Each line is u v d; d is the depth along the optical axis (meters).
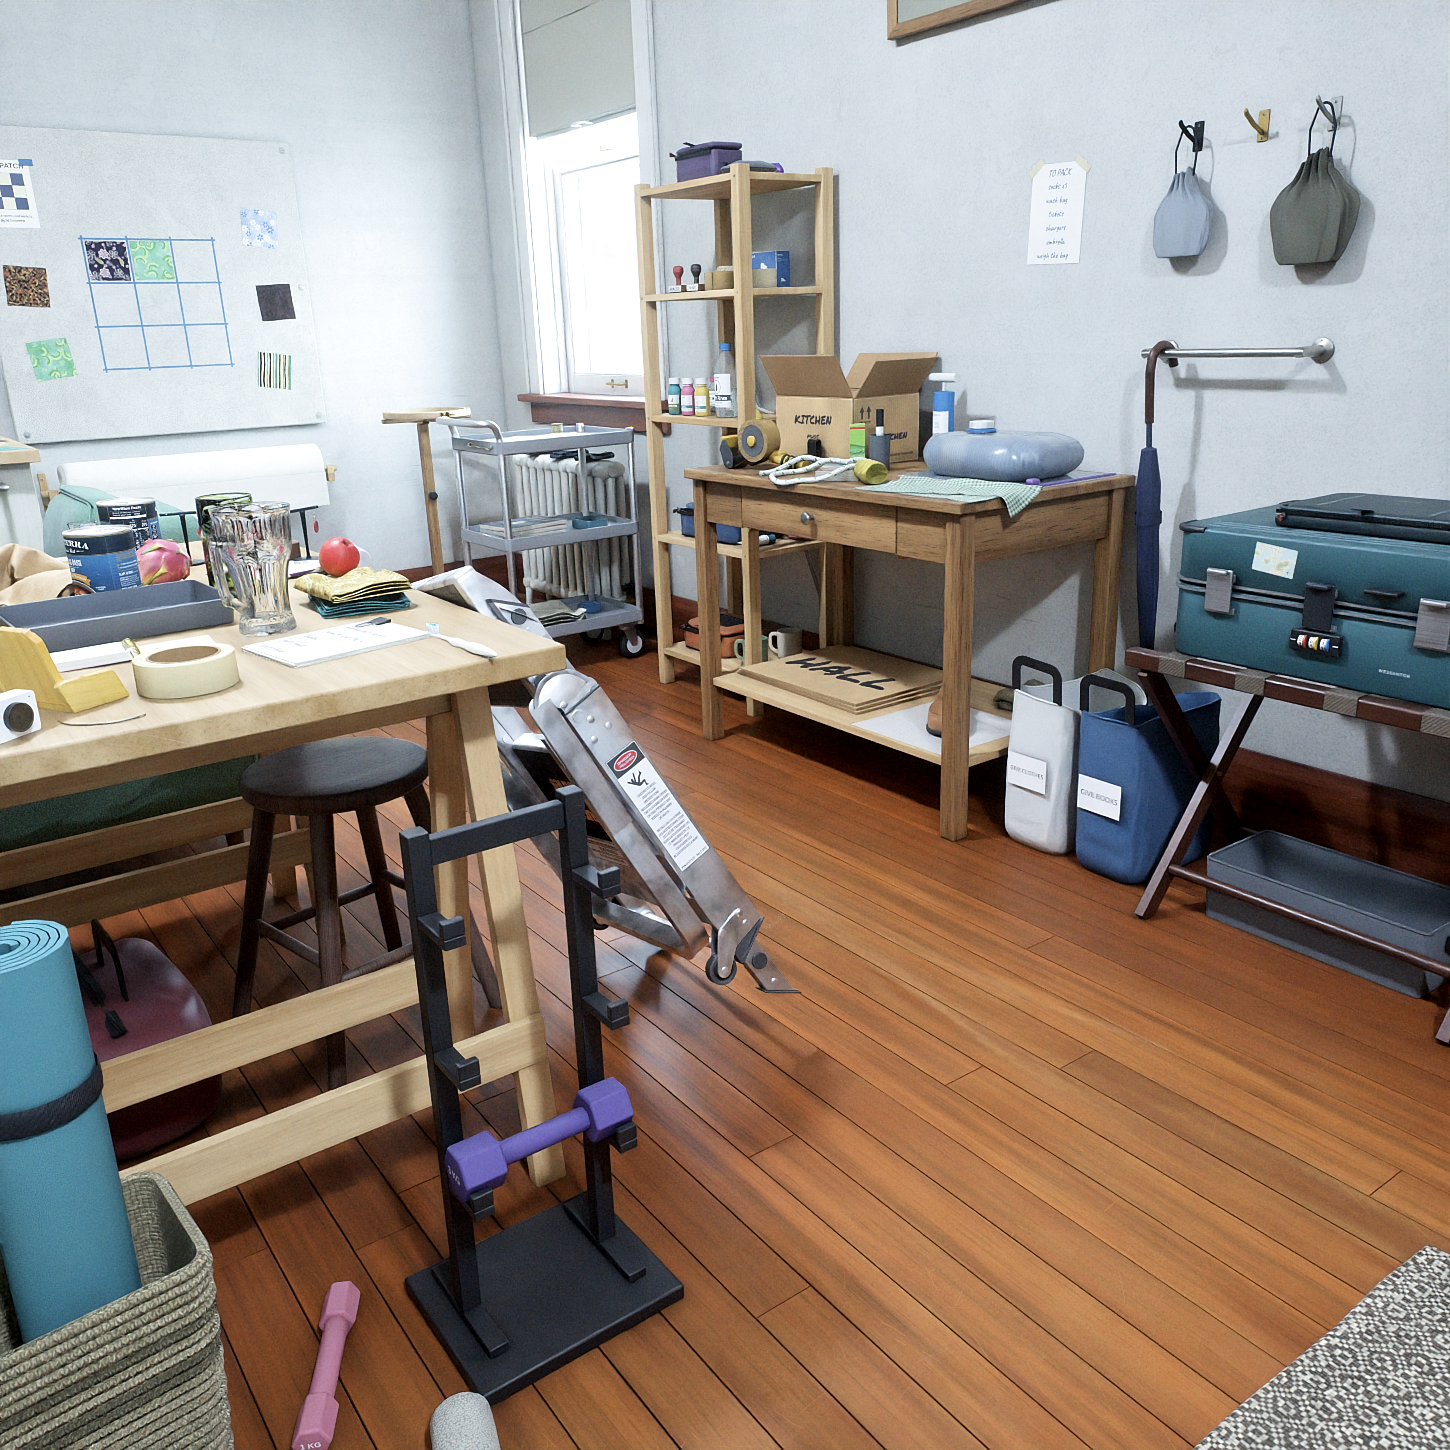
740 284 3.249
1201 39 2.473
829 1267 1.514
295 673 1.404
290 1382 1.383
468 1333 1.412
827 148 3.372
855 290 3.395
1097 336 2.802
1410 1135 1.717
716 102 3.709
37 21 4.020
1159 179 2.604
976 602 3.268
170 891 2.174
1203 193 2.533
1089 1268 1.499
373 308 4.828
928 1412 1.313
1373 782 2.497
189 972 2.281
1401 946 2.041
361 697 1.352
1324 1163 1.667
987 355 3.068
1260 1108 1.783
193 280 4.414
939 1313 1.440
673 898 1.803
